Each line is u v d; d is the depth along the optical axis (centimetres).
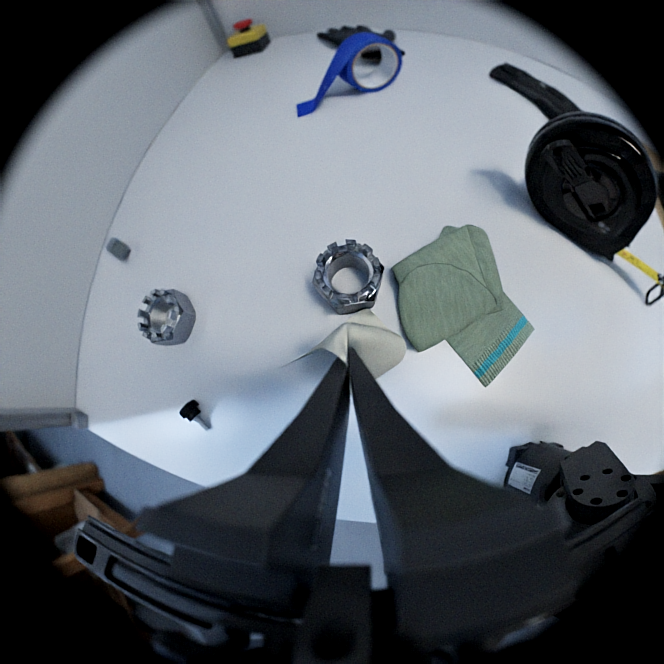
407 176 21.0
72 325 21.9
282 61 28.7
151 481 102.1
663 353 13.9
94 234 23.4
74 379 22.1
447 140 21.4
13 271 12.5
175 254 22.7
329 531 6.3
